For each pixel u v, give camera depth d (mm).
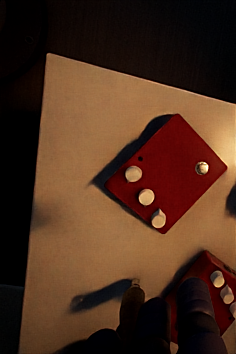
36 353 281
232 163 316
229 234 333
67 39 842
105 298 295
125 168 242
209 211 318
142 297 263
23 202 885
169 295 310
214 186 314
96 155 265
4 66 766
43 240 263
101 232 280
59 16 824
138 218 291
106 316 299
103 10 860
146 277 307
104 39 876
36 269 266
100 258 285
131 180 233
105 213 278
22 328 272
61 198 261
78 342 294
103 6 858
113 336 90
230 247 337
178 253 315
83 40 857
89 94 253
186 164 260
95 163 266
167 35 938
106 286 293
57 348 288
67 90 246
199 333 69
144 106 271
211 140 302
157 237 302
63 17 828
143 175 248
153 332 85
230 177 319
